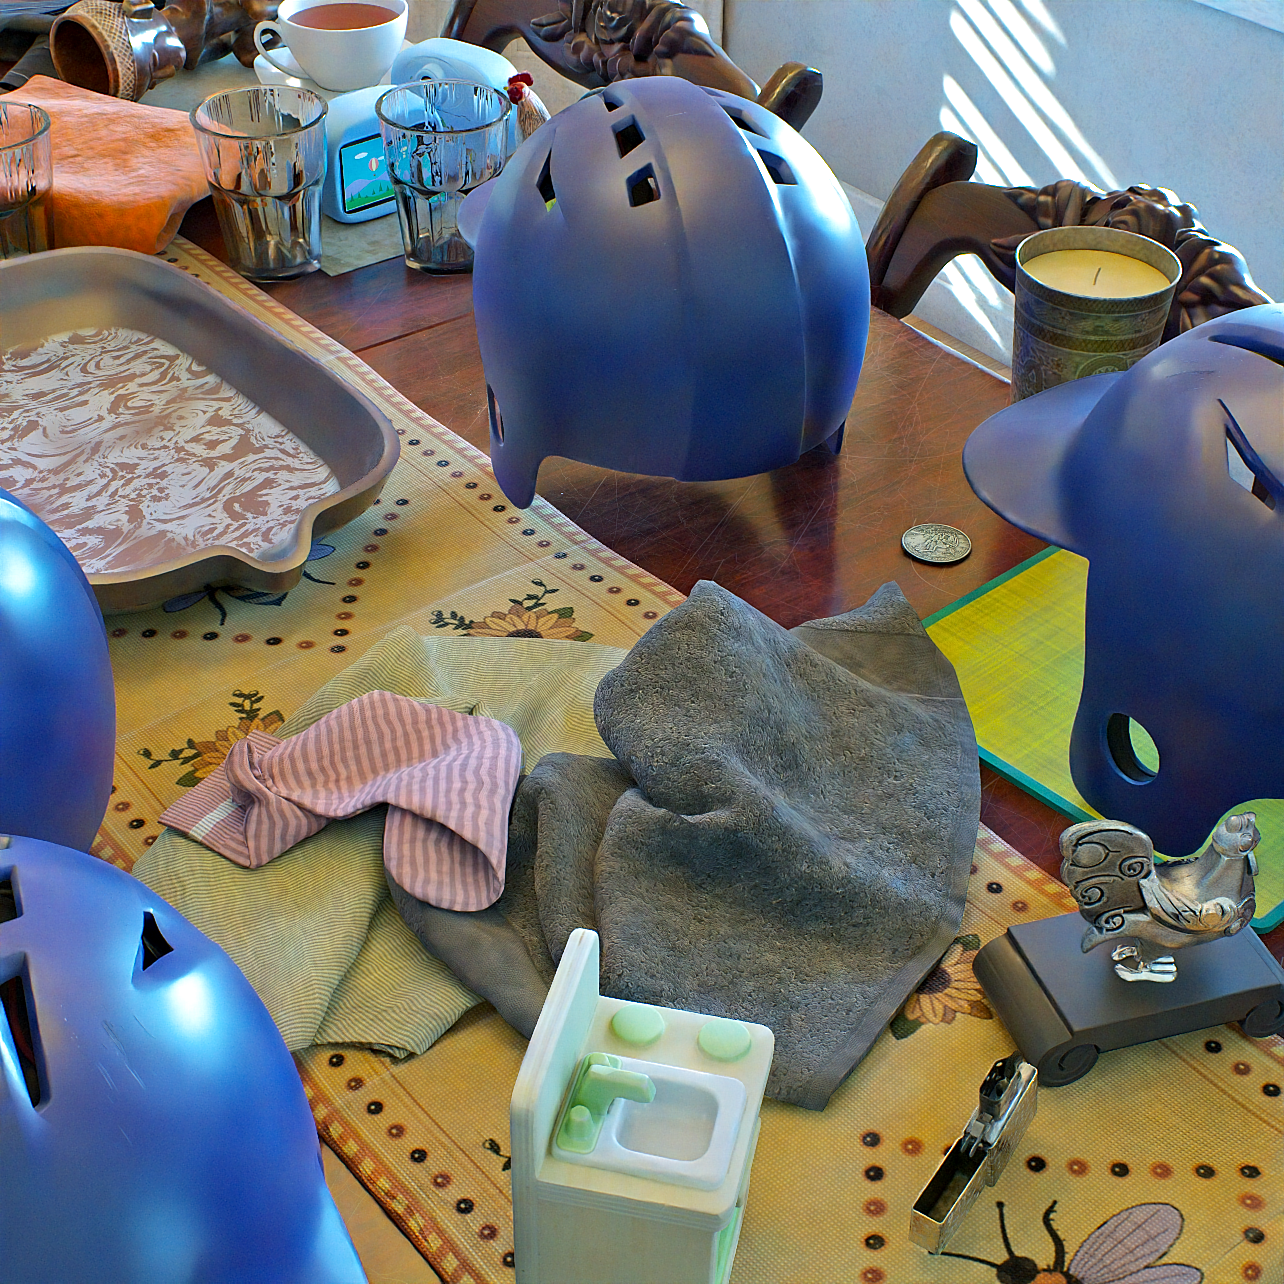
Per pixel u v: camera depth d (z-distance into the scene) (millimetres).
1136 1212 763
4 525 797
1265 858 917
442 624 1057
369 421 1129
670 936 835
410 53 1494
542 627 1056
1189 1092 810
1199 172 2495
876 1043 829
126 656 1032
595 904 844
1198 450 841
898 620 1024
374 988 842
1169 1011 802
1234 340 877
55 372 1246
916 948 865
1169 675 860
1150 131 2533
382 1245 749
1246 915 792
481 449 1200
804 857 863
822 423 1078
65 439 1183
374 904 867
